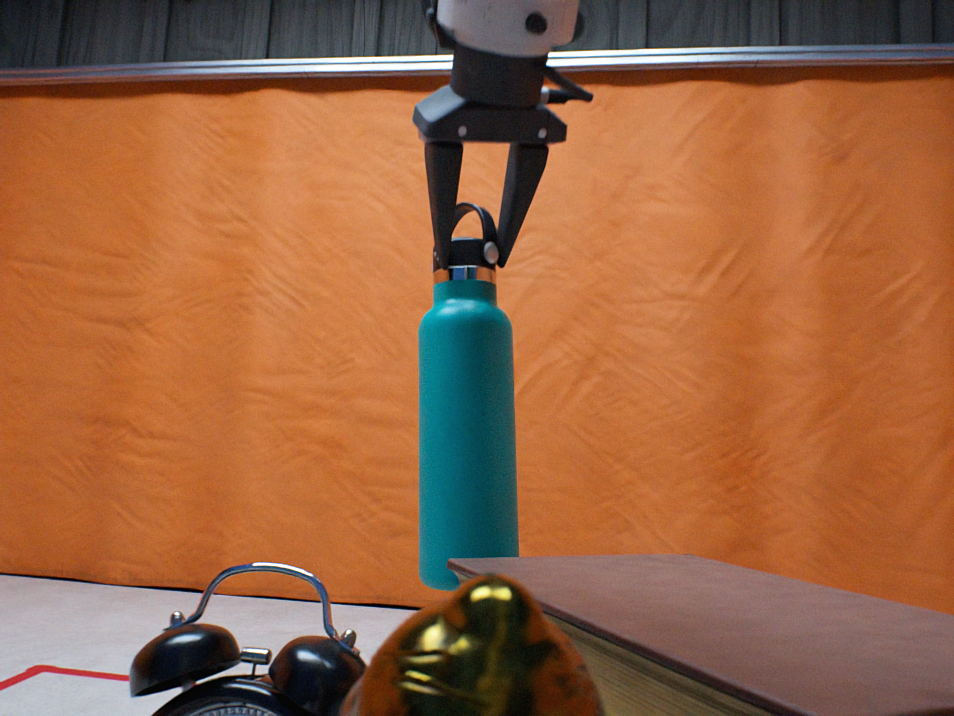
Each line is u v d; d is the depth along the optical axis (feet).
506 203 1.773
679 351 3.225
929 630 0.992
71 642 2.515
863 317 3.163
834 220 3.221
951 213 3.146
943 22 3.622
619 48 3.804
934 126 3.206
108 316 3.683
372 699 0.485
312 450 3.429
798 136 3.298
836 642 0.907
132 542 3.480
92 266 3.734
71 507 3.583
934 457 3.026
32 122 3.865
